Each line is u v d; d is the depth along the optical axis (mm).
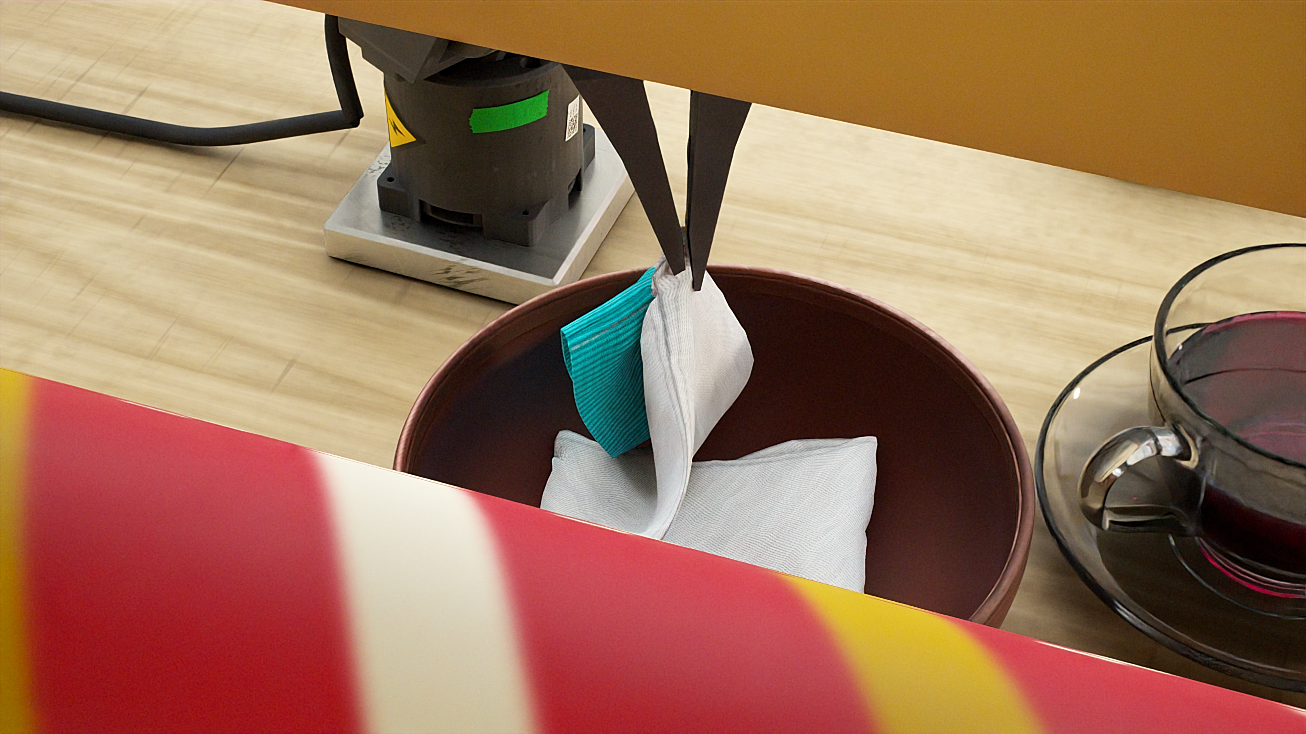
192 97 738
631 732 226
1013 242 683
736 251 679
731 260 675
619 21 125
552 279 645
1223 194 128
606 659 233
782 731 226
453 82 621
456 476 560
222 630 236
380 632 235
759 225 689
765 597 247
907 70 120
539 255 654
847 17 116
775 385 595
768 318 590
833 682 232
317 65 753
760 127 728
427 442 547
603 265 673
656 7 122
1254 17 105
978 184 706
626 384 550
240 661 233
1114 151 123
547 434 584
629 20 124
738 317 591
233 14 777
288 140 720
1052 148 126
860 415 586
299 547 246
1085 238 685
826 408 590
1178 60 110
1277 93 110
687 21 122
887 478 578
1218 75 110
